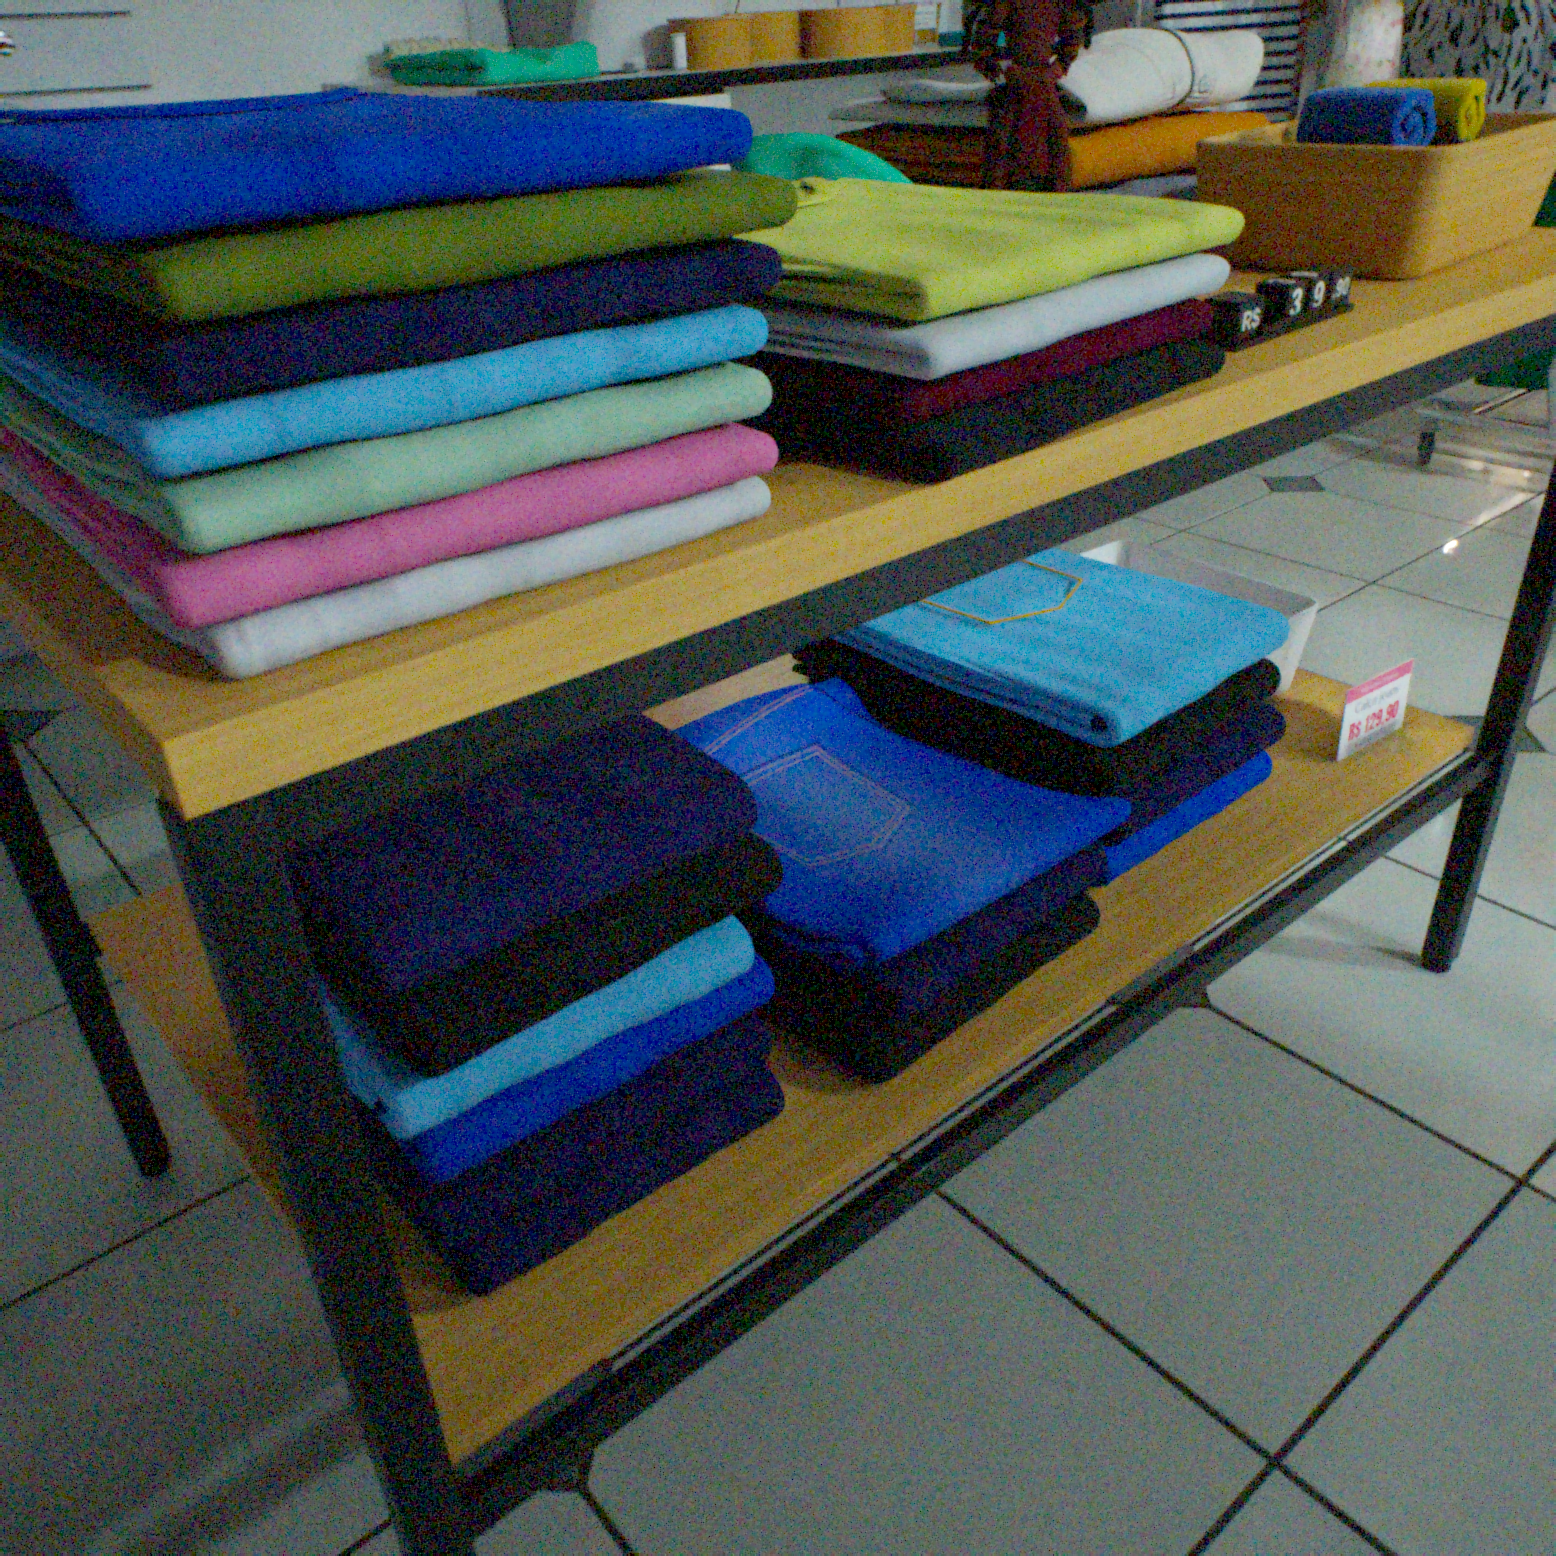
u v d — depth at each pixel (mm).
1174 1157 1233
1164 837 1113
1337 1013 1395
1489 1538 928
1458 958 1466
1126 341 694
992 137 933
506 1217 772
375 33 2340
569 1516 965
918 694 1144
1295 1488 962
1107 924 1054
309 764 461
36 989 1521
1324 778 1233
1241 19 3079
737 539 566
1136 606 1158
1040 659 1083
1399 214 944
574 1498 976
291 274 405
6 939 1608
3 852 1781
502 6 2464
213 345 408
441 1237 724
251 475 442
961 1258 1144
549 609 508
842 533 590
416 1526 650
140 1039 1438
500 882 674
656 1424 1023
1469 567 2418
